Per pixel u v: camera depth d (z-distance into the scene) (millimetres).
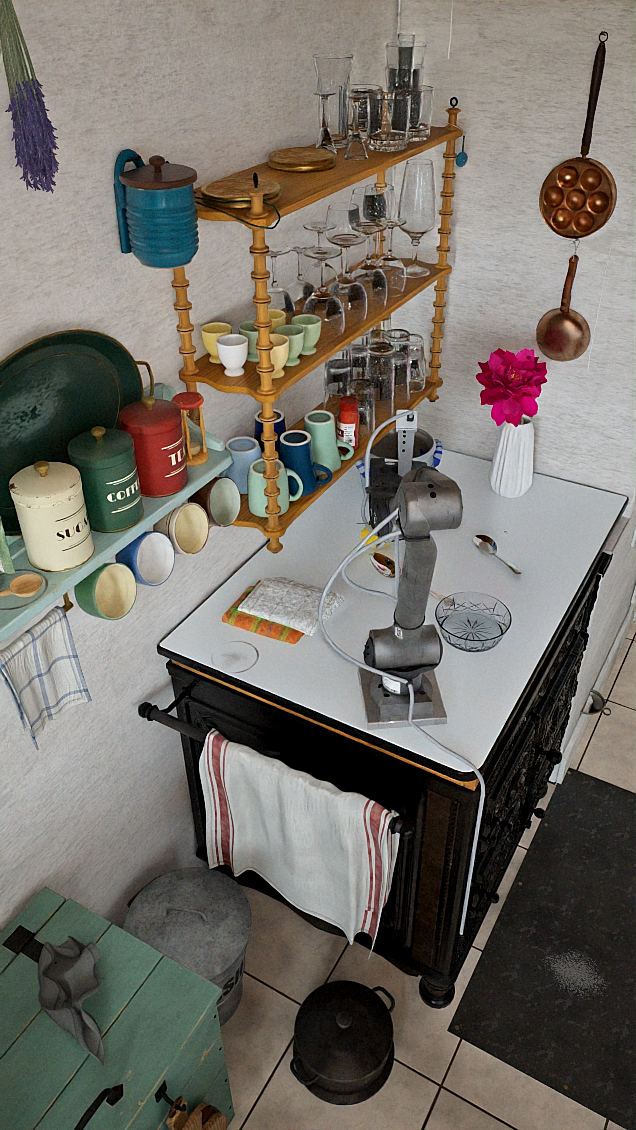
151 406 1243
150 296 1321
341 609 1685
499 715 1459
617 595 2312
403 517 1129
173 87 1234
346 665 1560
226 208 1233
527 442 1922
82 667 1444
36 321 1142
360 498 2006
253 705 1581
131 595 1302
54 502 1079
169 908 1693
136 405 1261
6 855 1412
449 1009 1839
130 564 1304
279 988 1878
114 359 1264
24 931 1431
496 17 1631
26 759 1385
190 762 1817
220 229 1421
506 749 1501
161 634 1626
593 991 1865
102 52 1106
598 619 2079
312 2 1461
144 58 1171
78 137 1113
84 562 1153
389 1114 1679
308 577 1768
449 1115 1677
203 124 1312
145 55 1171
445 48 1704
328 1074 1592
